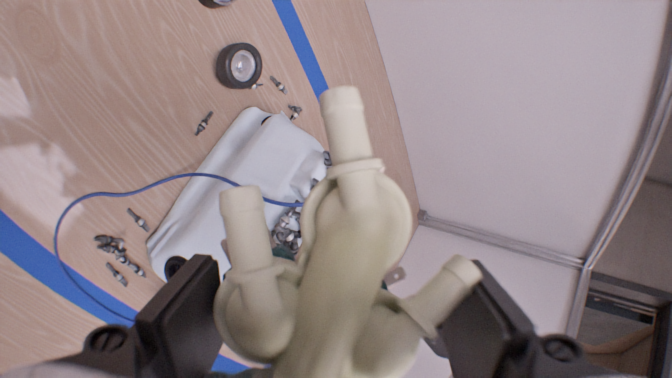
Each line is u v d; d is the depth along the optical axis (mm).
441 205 1035
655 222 1072
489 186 839
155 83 332
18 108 209
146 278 372
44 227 254
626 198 549
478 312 75
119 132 311
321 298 76
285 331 74
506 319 64
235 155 403
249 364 572
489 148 740
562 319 754
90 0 238
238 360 545
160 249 346
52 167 253
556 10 408
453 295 79
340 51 589
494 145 723
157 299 67
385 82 746
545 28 445
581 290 756
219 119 419
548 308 793
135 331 65
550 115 569
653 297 886
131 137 324
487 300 73
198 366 75
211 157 404
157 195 368
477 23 519
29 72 209
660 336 811
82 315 299
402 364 82
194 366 73
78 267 292
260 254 74
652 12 292
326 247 80
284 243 341
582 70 455
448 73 646
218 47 387
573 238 780
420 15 572
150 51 315
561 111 546
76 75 253
